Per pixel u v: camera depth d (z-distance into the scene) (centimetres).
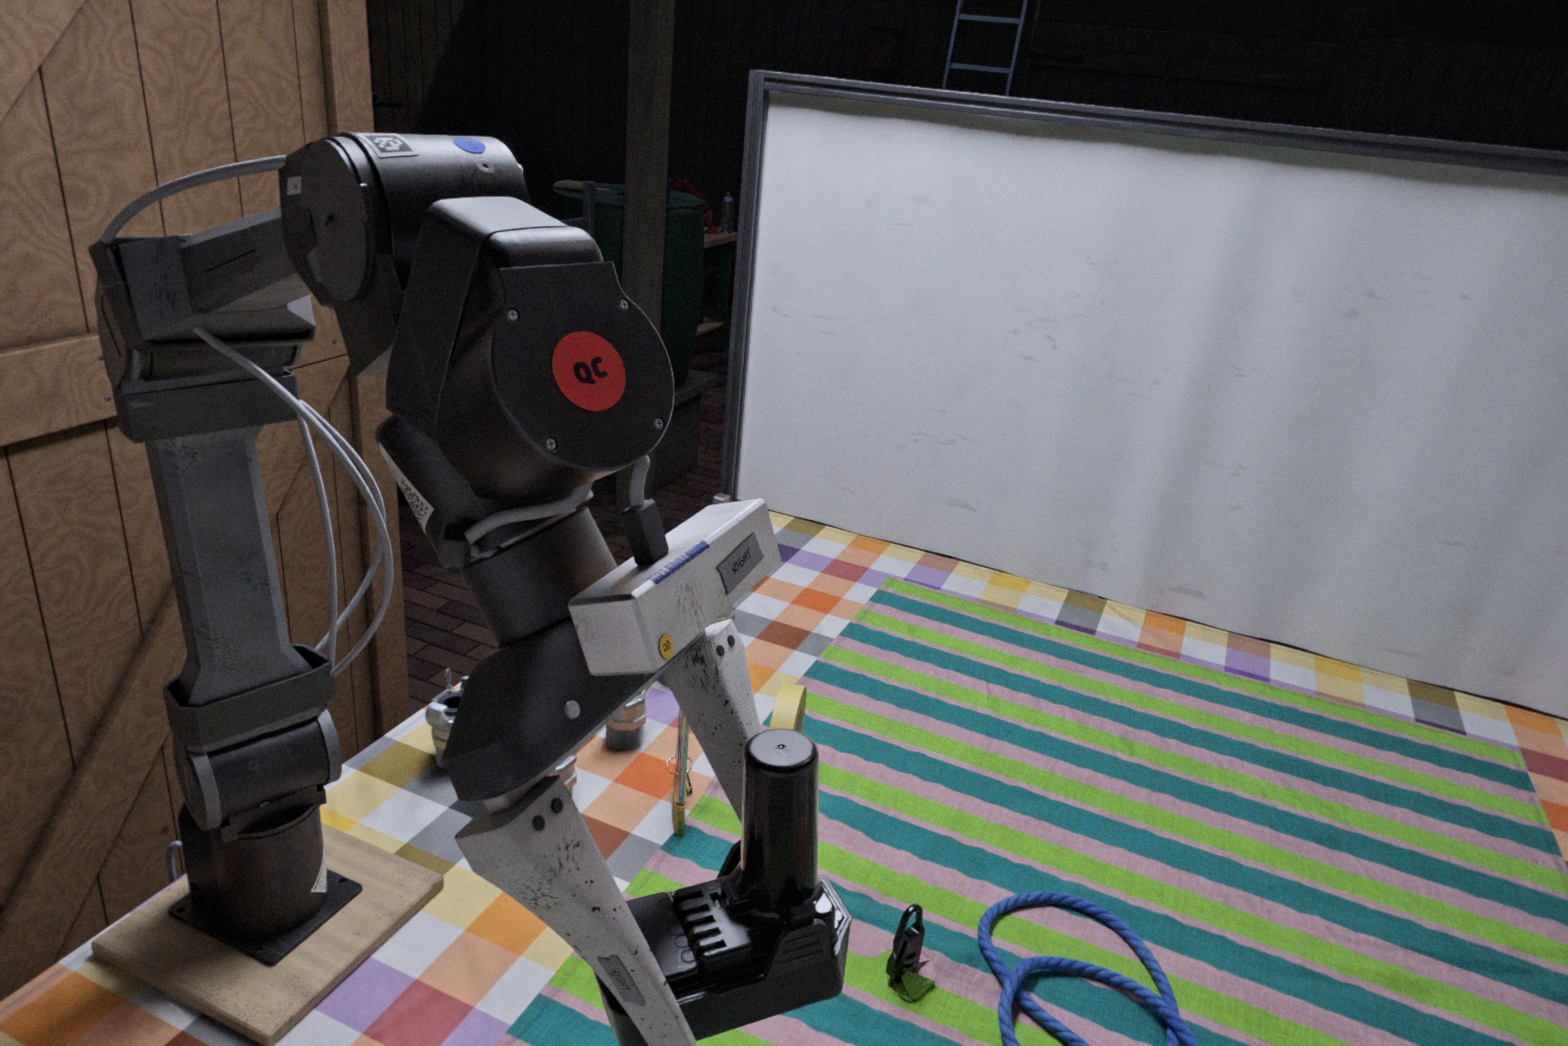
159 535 138.6
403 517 336.7
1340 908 83.5
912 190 123.3
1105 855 86.5
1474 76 503.8
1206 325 115.2
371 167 32.5
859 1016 69.6
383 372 36.2
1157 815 91.9
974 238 122.7
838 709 102.3
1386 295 107.9
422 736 92.6
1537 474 107.8
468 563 33.4
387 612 181.5
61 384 120.0
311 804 68.8
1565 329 102.6
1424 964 78.9
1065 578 131.7
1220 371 116.4
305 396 153.3
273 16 136.4
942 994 71.8
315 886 70.5
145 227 126.9
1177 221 113.2
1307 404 114.0
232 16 131.1
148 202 42.7
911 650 114.0
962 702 105.5
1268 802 95.2
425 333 30.5
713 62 650.0
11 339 115.8
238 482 61.3
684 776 82.2
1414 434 110.7
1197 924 80.3
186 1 125.2
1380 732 107.8
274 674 64.9
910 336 129.5
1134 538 126.3
